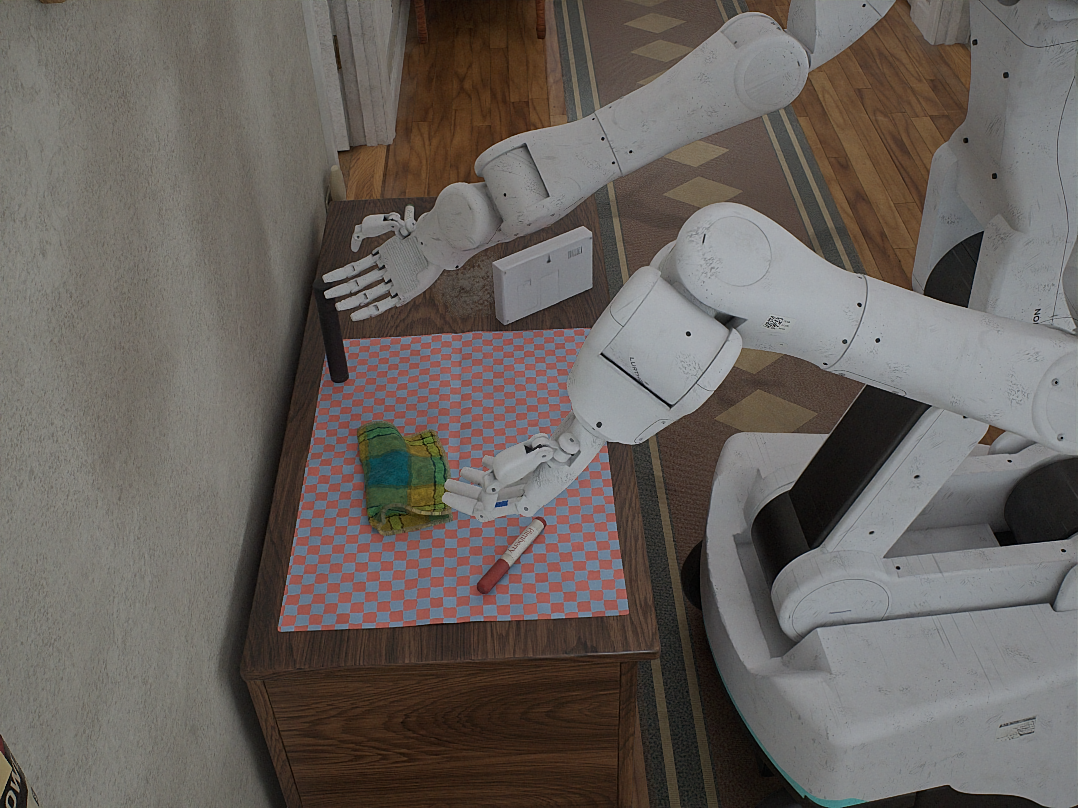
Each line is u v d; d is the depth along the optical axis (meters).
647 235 2.858
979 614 1.474
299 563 1.384
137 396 1.067
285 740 1.378
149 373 1.104
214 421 1.322
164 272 1.165
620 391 0.863
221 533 1.329
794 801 1.499
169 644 1.124
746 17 1.294
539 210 1.289
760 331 0.867
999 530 1.659
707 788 1.714
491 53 3.695
